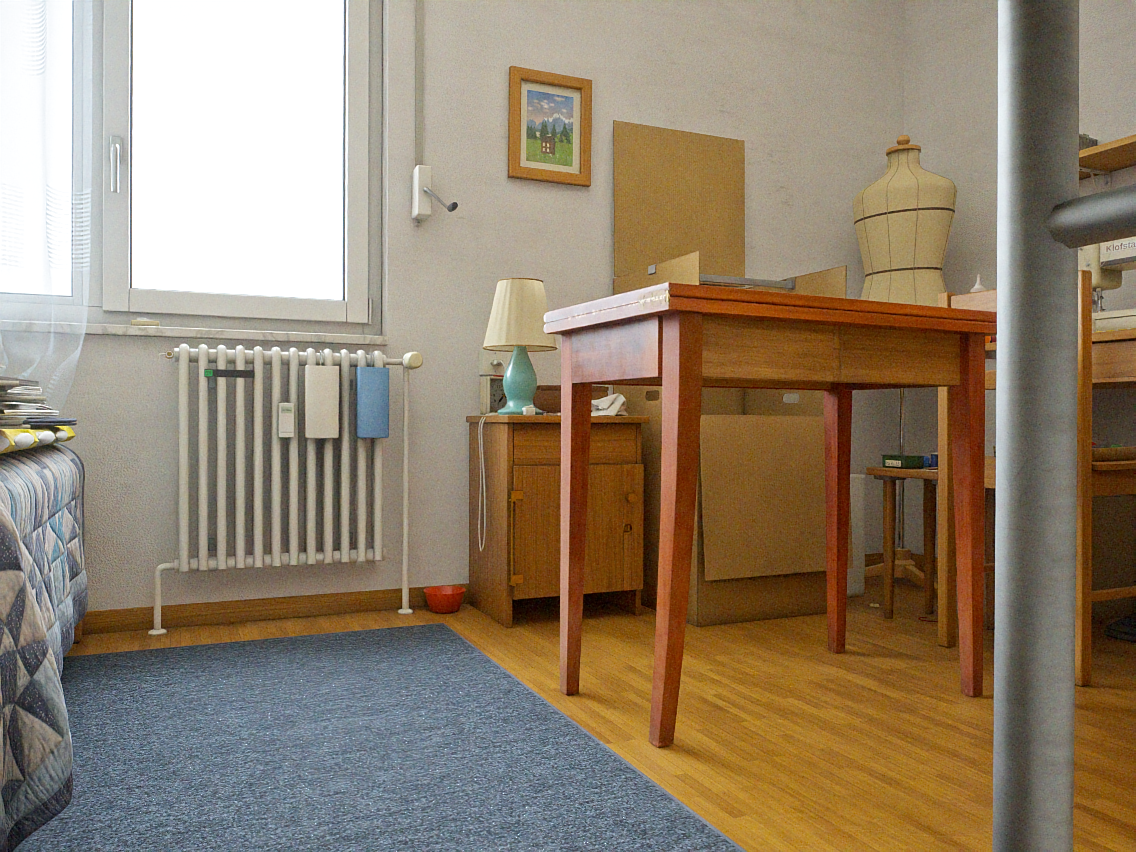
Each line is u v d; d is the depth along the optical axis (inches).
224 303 94.78
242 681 71.71
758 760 55.83
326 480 93.74
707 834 45.38
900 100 130.34
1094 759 56.06
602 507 94.88
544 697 68.48
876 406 128.90
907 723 62.77
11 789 41.66
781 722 62.93
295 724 61.61
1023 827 9.95
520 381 92.64
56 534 64.01
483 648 83.21
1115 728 61.78
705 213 115.29
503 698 67.63
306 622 93.62
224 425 89.60
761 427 95.10
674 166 113.47
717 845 44.20
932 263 112.46
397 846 43.97
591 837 45.01
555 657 80.13
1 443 44.89
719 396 116.14
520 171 105.19
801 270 123.24
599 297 110.64
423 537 101.79
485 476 97.61
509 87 104.94
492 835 45.19
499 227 105.23
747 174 119.48
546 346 91.63
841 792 51.01
